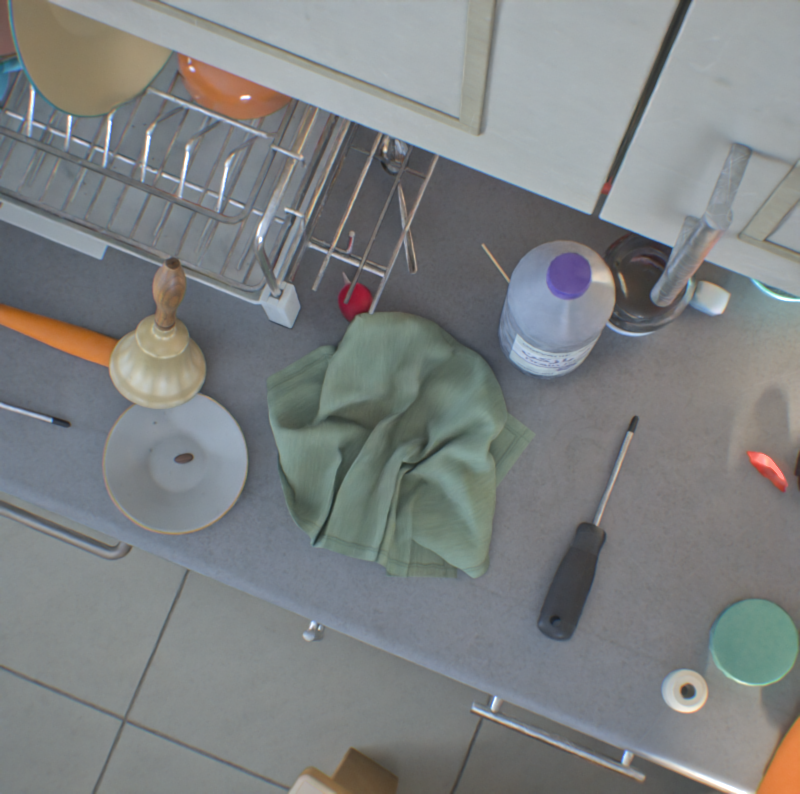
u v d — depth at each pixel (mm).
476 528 1439
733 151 732
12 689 2333
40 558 2357
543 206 1497
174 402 1442
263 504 1463
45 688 2332
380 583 1452
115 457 1453
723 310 1462
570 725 1440
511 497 1461
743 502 1459
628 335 1476
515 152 874
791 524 1456
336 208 1498
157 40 939
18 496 1472
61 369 1481
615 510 1459
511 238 1493
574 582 1420
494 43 734
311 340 1482
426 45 771
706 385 1473
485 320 1483
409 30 761
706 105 704
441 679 2329
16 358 1483
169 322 1389
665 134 758
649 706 1436
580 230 1493
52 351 1483
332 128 1414
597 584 1450
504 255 1491
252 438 1471
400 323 1454
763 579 1450
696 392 1473
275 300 1394
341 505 1445
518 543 1456
